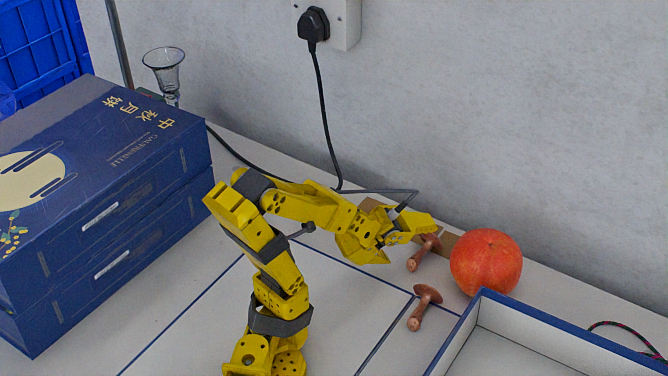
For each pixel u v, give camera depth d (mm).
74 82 971
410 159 994
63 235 762
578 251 908
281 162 1054
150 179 847
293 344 756
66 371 778
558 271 946
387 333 808
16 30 2082
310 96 1044
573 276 935
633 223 837
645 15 699
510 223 950
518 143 871
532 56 796
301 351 789
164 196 880
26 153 847
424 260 896
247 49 1069
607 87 763
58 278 777
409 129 965
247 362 695
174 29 1146
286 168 1043
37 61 2179
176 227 917
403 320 820
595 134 803
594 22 733
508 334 790
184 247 922
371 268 887
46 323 787
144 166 830
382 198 988
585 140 814
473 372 761
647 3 692
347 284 864
